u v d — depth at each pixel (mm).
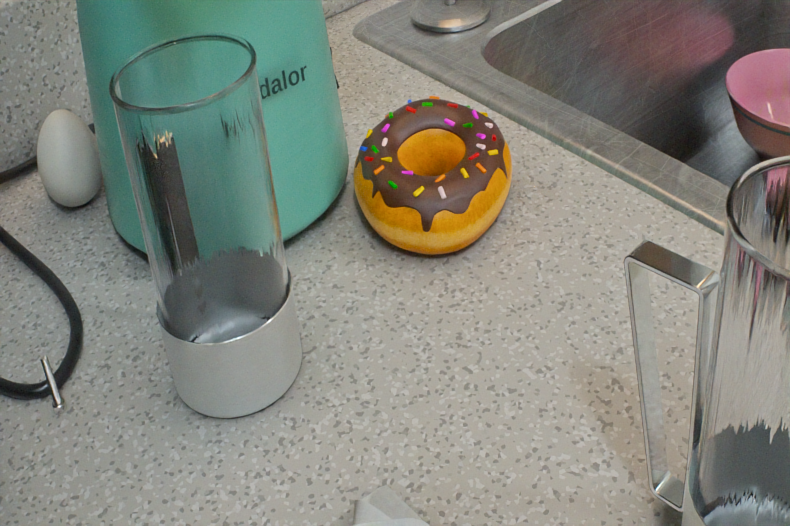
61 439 451
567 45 799
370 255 539
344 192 590
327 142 546
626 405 434
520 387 450
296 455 431
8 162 649
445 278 517
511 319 487
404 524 376
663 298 487
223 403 444
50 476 434
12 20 616
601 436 422
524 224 547
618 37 840
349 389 460
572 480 405
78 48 654
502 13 760
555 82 803
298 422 447
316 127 534
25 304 535
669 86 915
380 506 403
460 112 568
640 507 390
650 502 392
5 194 630
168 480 426
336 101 561
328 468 424
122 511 415
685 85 932
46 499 423
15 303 537
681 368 448
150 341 500
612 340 468
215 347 428
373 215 530
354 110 667
